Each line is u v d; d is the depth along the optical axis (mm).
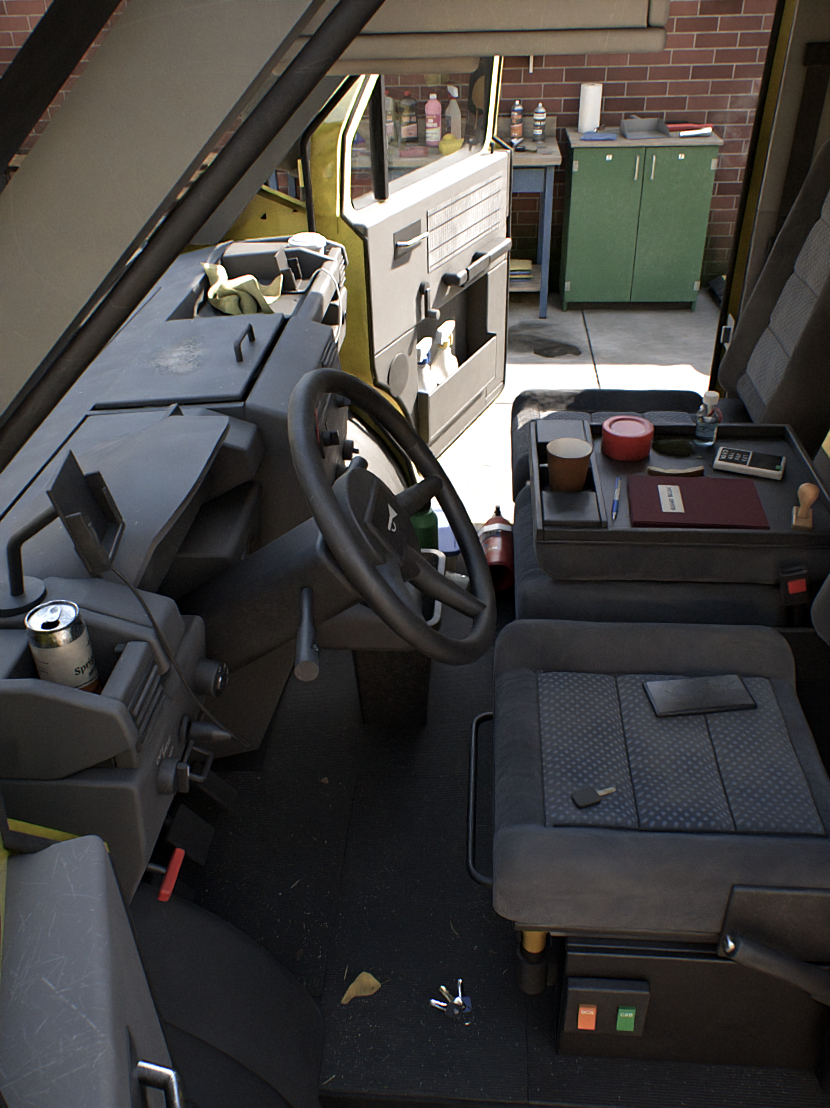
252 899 1556
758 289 2065
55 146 539
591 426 1838
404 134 5189
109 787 934
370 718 1877
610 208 5048
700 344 4918
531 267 5330
